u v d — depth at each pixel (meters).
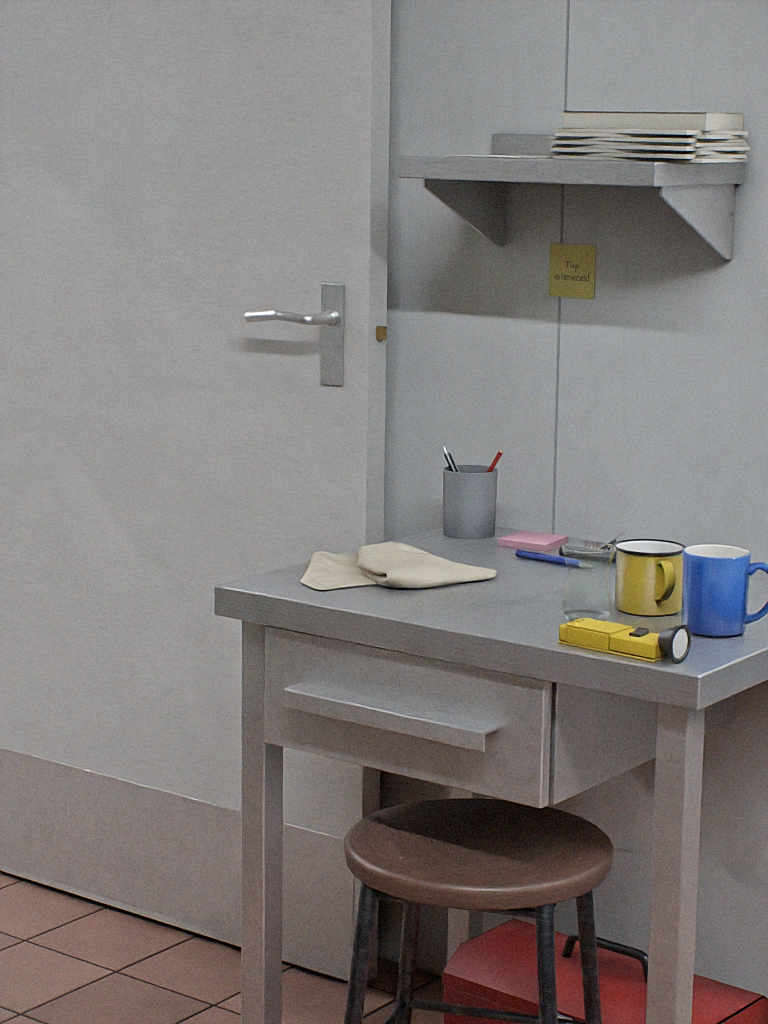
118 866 3.538
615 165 2.650
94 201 3.359
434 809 2.728
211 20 3.162
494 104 3.029
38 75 3.395
